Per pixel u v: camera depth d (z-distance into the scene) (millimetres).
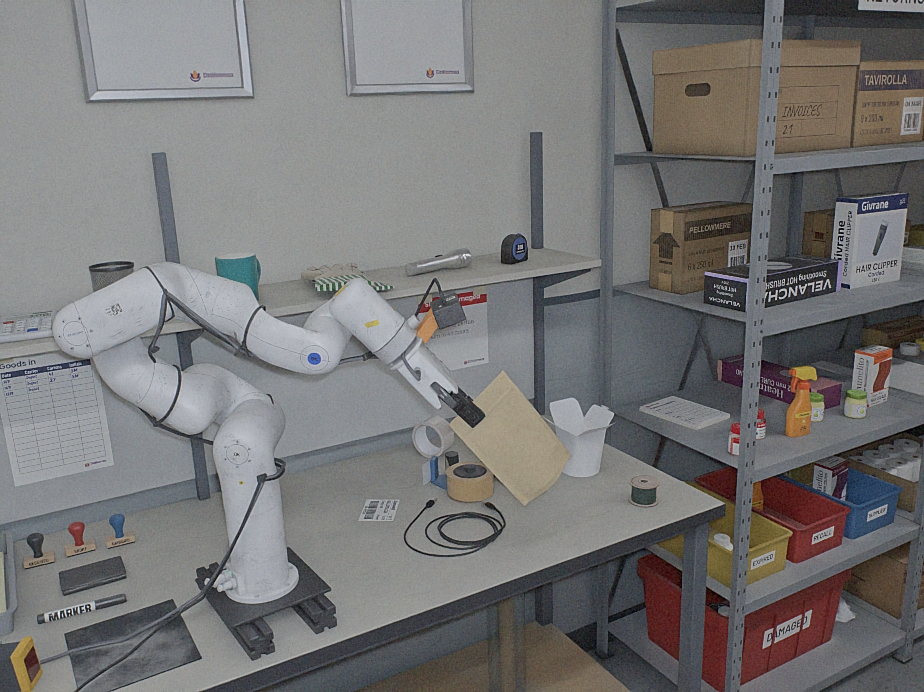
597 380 2428
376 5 1850
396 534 1670
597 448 1891
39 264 1633
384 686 2208
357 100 1882
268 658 1301
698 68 1979
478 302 2122
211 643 1344
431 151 2002
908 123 2198
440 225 2058
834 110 2027
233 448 1300
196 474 1835
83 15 1567
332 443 2002
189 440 1825
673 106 2076
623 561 2614
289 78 1795
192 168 1736
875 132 2131
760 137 1780
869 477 2513
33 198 1603
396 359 1320
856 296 2105
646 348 2498
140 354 1305
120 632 1378
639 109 2251
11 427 1640
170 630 1378
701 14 2286
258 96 1771
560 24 2103
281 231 1860
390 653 2270
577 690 2164
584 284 2326
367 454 2097
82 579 1522
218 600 1382
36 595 1503
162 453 1802
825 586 2381
